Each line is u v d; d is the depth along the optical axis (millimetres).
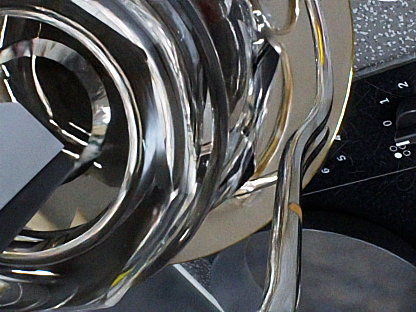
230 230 255
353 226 711
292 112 242
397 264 762
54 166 68
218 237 256
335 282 815
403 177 680
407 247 723
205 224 254
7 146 62
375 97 626
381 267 773
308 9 202
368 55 605
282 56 237
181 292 899
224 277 824
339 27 234
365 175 694
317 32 195
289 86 239
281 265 88
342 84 239
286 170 122
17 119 68
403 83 606
